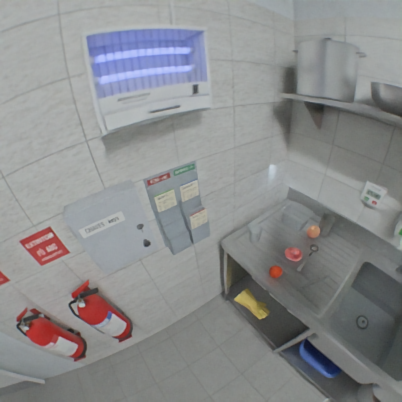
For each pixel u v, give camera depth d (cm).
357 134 70.1
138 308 98.2
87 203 50.4
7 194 36.2
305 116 91.4
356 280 82.4
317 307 62.2
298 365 83.2
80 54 33.6
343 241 89.2
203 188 84.3
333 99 54.8
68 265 59.1
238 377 94.6
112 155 53.7
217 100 66.6
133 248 66.1
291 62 78.7
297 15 61.4
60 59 31.1
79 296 56.7
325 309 60.4
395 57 37.5
